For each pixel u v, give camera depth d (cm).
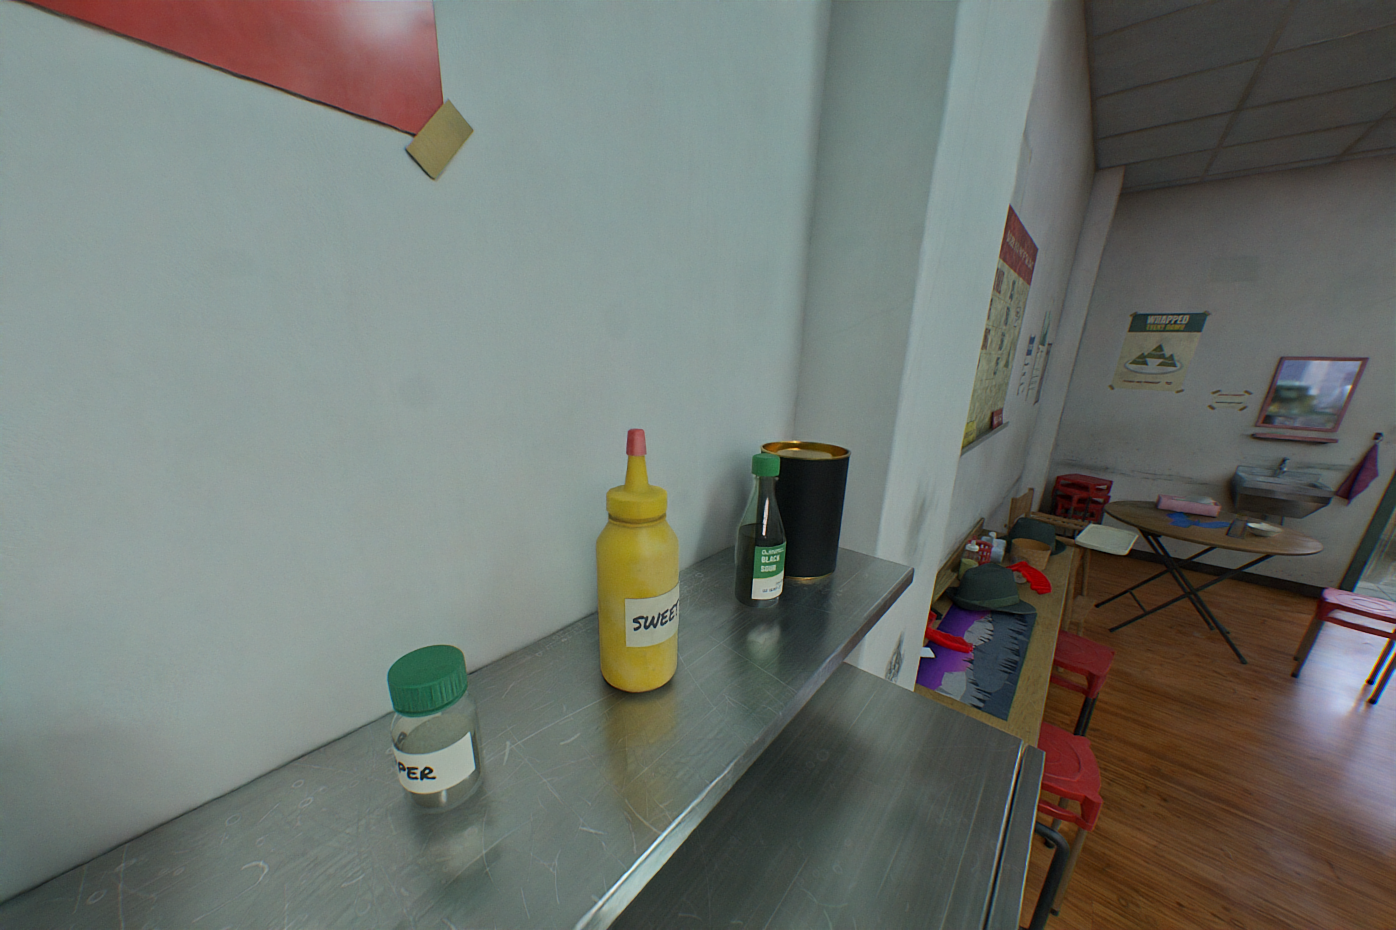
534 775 28.9
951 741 51.3
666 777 29.0
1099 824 175.1
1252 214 331.1
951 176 57.3
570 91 34.7
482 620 38.3
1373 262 304.1
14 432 19.8
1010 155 77.1
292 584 28.2
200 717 26.2
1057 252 263.1
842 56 57.0
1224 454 364.1
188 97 21.4
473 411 34.2
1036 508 388.4
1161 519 282.4
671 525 54.2
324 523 28.7
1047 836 49.7
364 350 28.4
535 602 41.9
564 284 37.6
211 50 21.5
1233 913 147.6
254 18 22.3
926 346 64.1
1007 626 161.6
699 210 47.1
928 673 136.9
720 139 47.3
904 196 55.9
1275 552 237.1
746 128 49.8
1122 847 167.0
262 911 21.7
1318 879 157.8
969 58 53.6
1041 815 178.2
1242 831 173.5
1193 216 348.7
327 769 29.1
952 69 50.7
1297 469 342.4
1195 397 367.6
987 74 59.6
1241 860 163.4
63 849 23.3
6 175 18.4
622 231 40.7
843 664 63.8
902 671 99.2
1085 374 406.6
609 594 33.6
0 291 18.8
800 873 38.0
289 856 24.1
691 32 41.8
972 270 74.1
